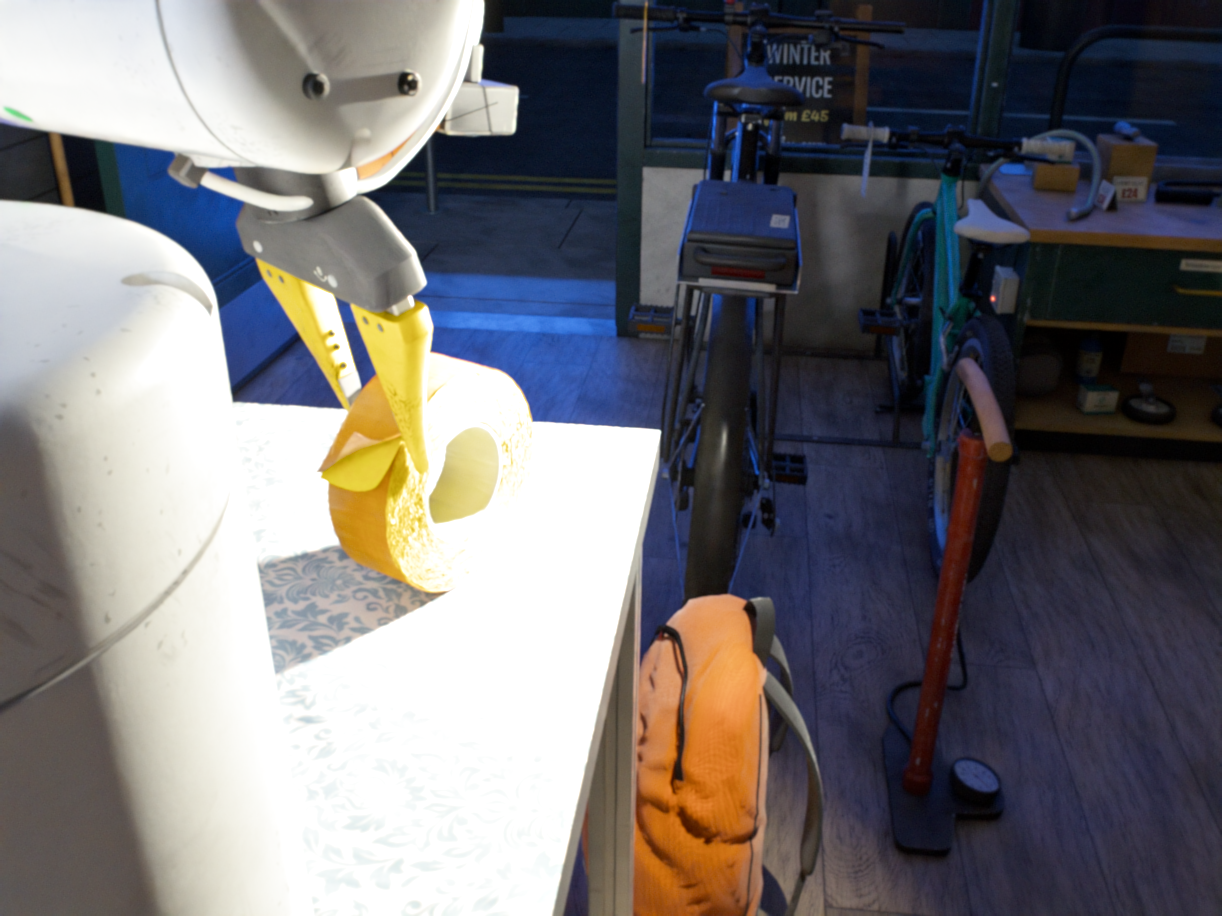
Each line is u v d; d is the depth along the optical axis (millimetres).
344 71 263
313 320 569
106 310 178
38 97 280
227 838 206
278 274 563
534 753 524
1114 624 2033
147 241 214
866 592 2120
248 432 829
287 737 531
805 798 1634
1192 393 2773
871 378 3057
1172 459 2634
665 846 1252
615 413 2832
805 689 1860
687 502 1924
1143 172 2669
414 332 502
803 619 2039
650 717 1297
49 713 161
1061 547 2274
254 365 2993
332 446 588
